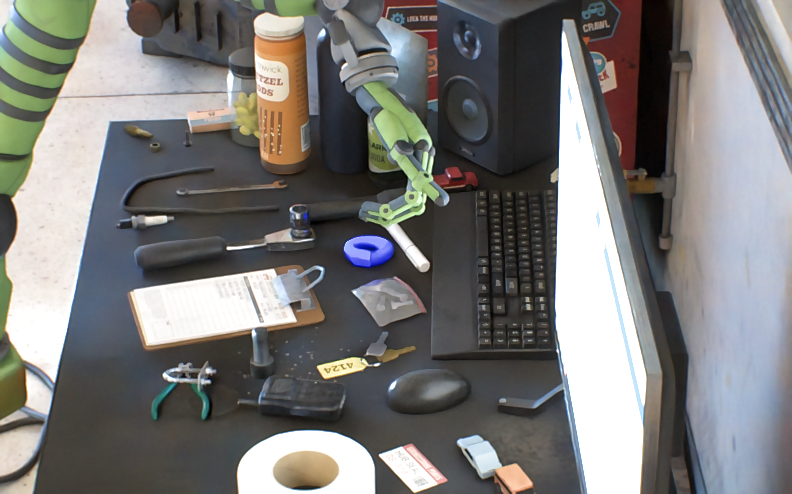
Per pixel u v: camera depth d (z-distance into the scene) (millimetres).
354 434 2433
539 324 2594
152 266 2761
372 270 2762
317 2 2221
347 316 2662
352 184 2974
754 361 3371
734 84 3480
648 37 4517
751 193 3357
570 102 2238
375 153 2927
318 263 2781
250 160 3045
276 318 2647
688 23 3953
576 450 2290
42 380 4441
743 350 3470
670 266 4295
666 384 1697
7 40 2413
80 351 2600
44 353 4535
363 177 2992
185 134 3082
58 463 2390
